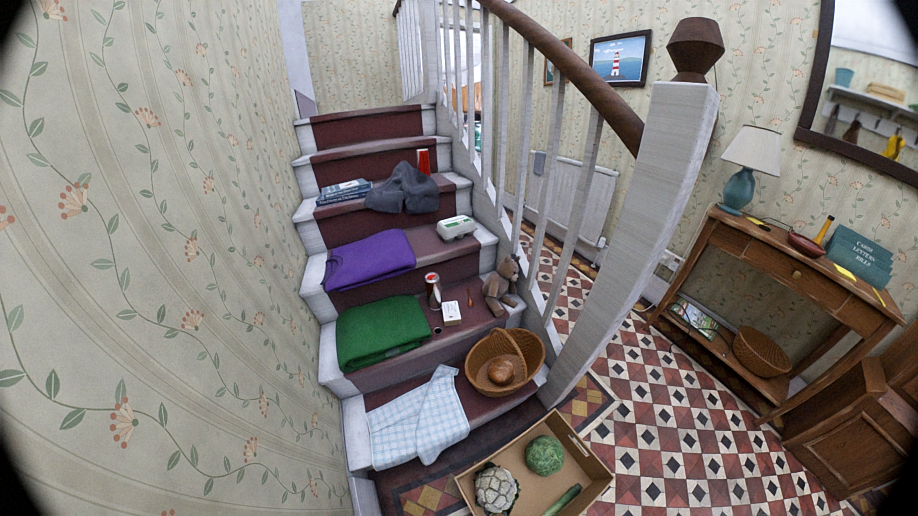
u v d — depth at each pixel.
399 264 0.690
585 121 1.356
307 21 1.190
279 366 0.406
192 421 0.152
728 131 0.626
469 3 0.602
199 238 0.266
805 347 0.402
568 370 0.605
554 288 0.645
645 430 0.621
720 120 0.642
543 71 1.517
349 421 0.611
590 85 0.348
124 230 0.129
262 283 0.447
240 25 0.381
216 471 0.145
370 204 0.834
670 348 0.873
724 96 0.587
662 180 0.278
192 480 0.108
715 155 0.713
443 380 0.715
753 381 0.500
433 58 1.007
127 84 0.112
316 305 0.716
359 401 0.676
